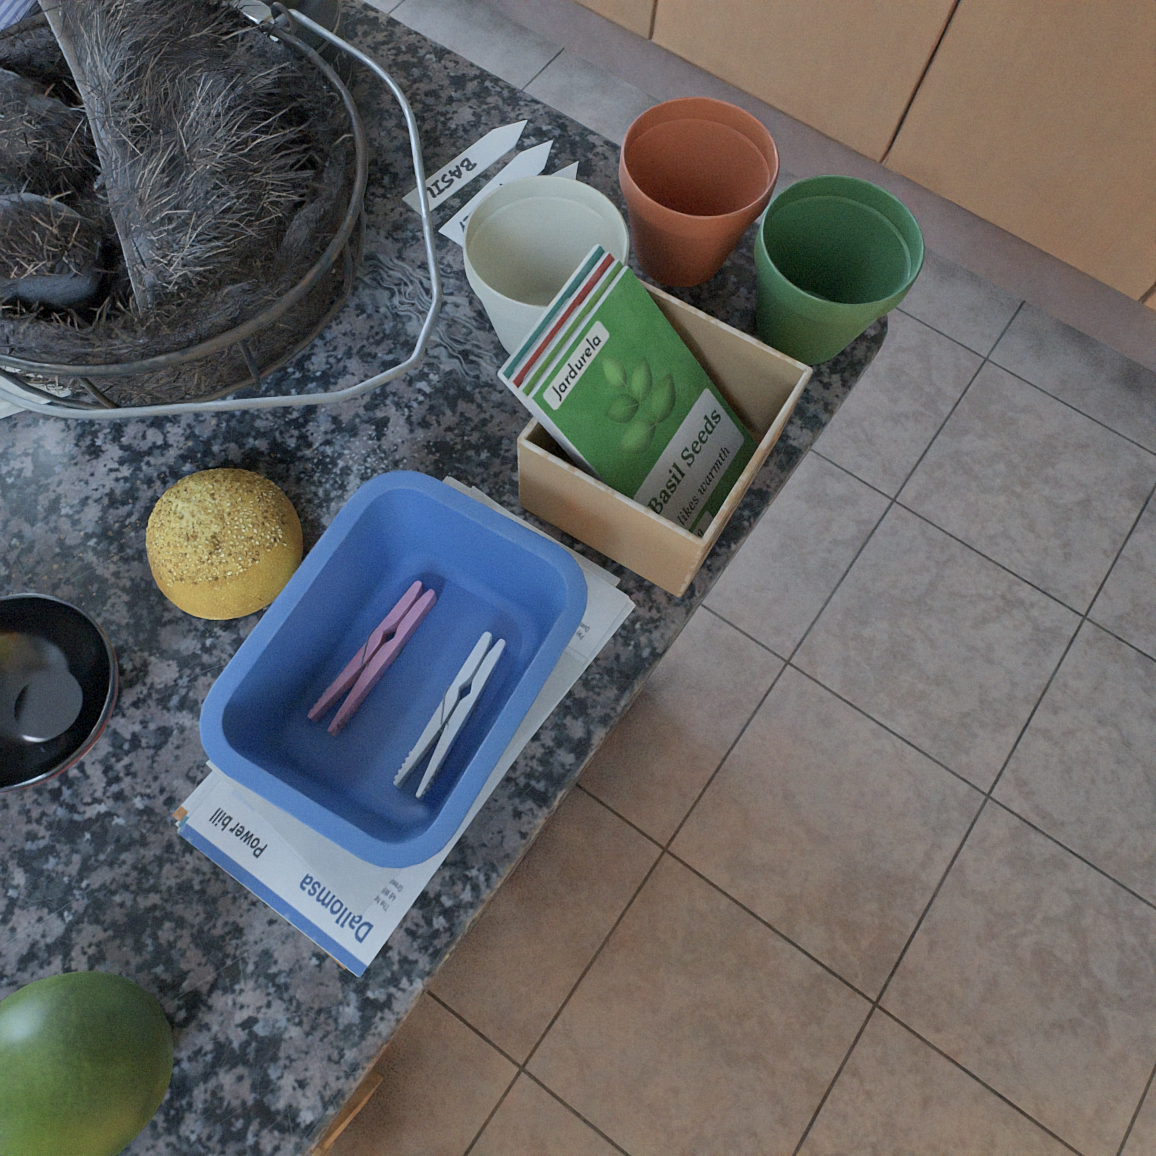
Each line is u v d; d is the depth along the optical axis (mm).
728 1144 1152
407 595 436
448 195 542
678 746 1328
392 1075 1171
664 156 504
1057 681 1375
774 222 471
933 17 1270
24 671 427
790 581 1422
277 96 432
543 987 1211
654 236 479
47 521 464
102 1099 320
